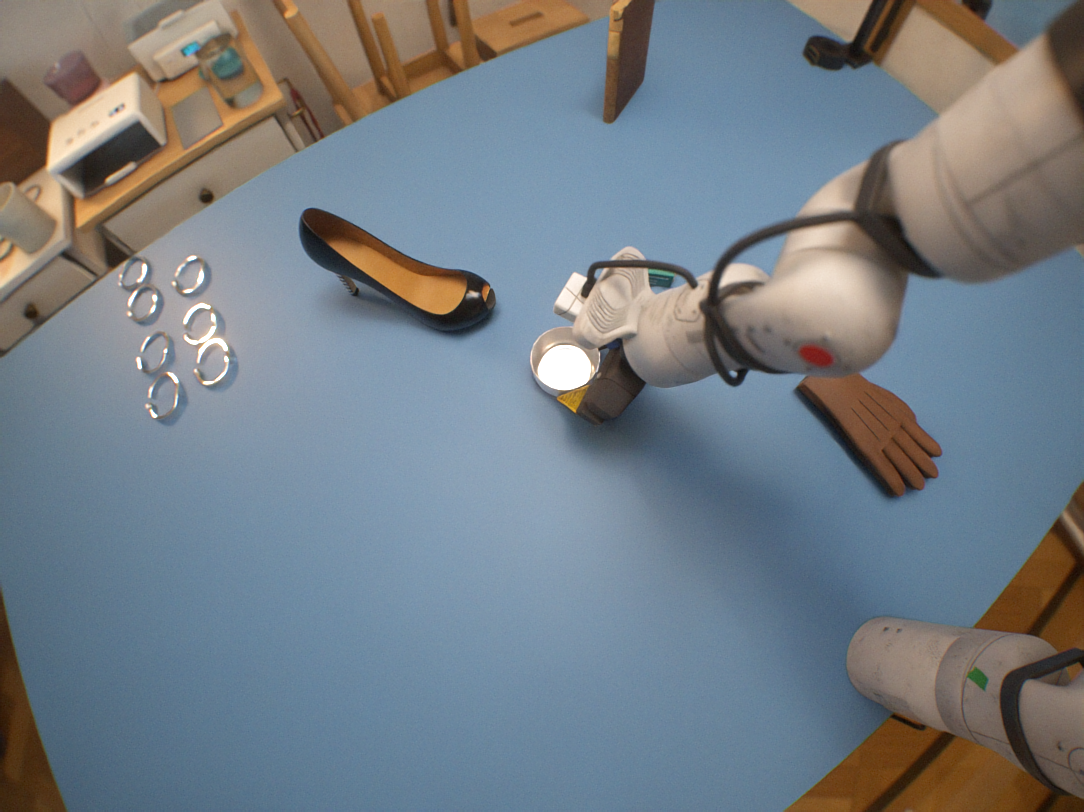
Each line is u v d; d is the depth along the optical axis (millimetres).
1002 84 117
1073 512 1049
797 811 925
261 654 451
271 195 663
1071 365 546
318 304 593
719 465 515
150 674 438
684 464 517
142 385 561
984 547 471
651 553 486
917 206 156
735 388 545
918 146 154
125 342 585
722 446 522
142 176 645
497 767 416
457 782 411
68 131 584
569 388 547
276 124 725
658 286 591
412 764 416
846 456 514
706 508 500
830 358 215
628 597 472
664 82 726
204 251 632
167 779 398
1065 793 198
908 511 490
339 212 644
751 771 407
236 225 646
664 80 728
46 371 573
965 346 558
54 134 586
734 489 506
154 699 429
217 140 675
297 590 476
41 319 683
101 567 479
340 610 469
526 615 467
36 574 472
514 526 498
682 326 313
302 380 558
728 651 450
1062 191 110
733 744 418
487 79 735
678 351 326
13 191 534
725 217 627
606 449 524
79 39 680
